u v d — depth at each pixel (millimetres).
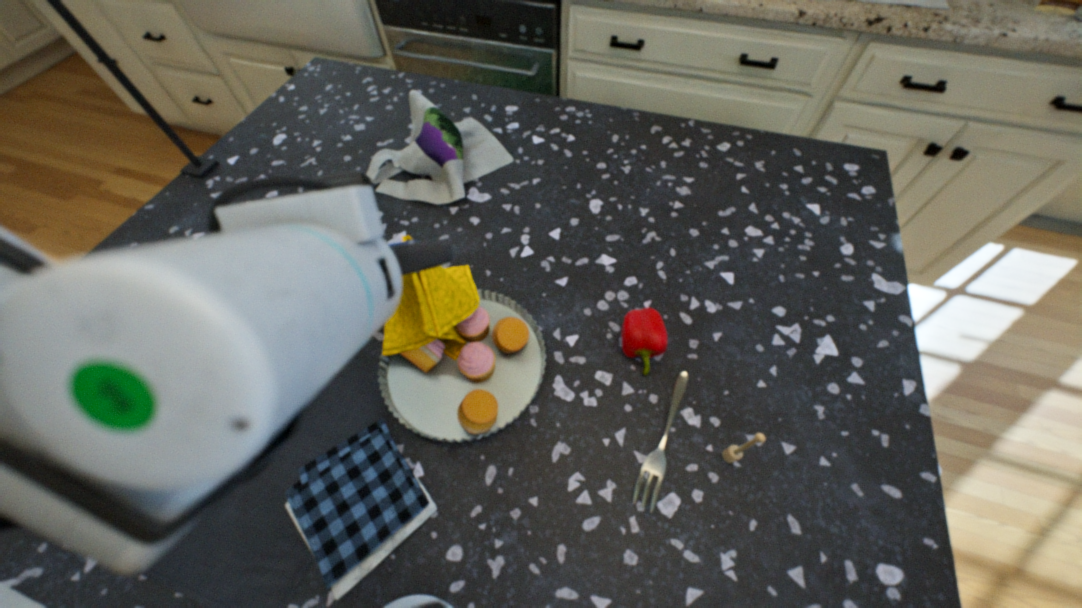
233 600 529
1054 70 919
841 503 571
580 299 761
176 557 556
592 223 861
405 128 1050
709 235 835
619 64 1223
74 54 2818
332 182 346
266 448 254
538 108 1081
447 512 578
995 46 902
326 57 1521
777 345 701
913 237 1348
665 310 744
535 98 1106
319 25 1394
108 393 146
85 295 137
